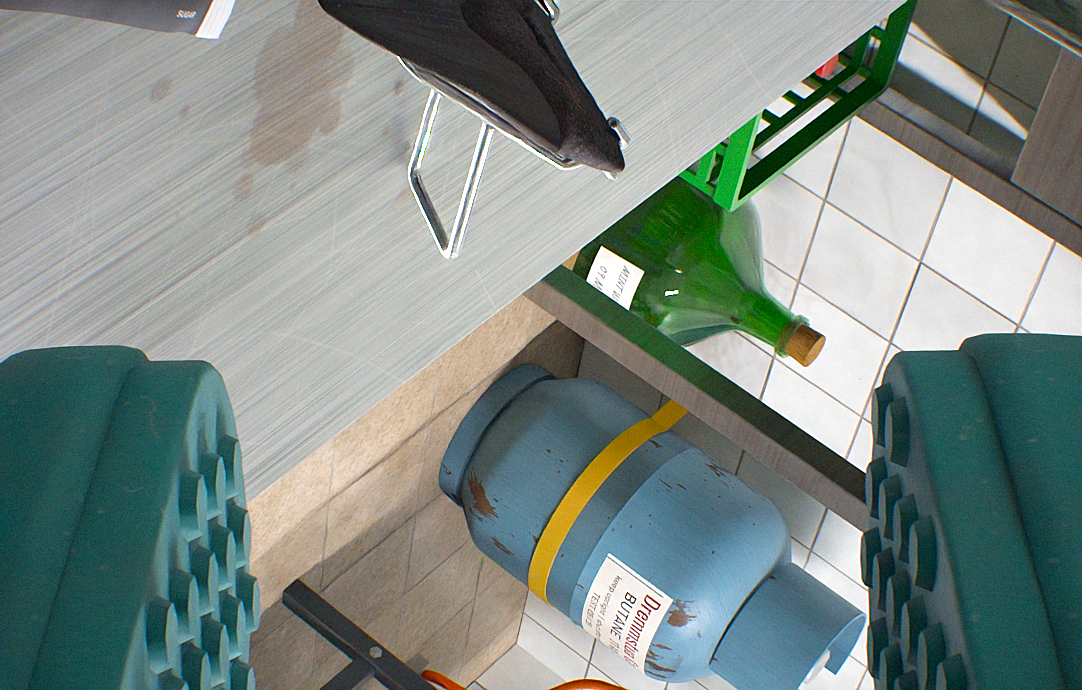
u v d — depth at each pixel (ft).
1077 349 0.305
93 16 1.249
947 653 0.267
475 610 11.462
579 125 1.546
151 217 1.466
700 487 9.448
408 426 9.346
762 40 2.187
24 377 0.304
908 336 9.014
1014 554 0.267
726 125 2.243
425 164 1.749
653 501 9.377
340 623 9.188
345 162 1.640
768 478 10.105
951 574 0.265
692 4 1.994
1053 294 8.368
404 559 10.208
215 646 0.306
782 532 9.540
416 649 11.067
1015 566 0.265
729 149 6.900
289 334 1.727
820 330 9.346
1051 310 8.418
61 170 1.349
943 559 0.270
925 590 0.285
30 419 0.293
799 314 9.379
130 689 0.257
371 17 1.467
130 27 1.322
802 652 9.188
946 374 0.302
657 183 2.180
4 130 1.278
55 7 1.214
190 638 0.287
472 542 10.817
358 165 1.659
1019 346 0.304
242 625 0.326
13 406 0.297
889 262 8.861
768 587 9.337
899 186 8.603
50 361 0.307
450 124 1.744
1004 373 0.297
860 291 9.060
